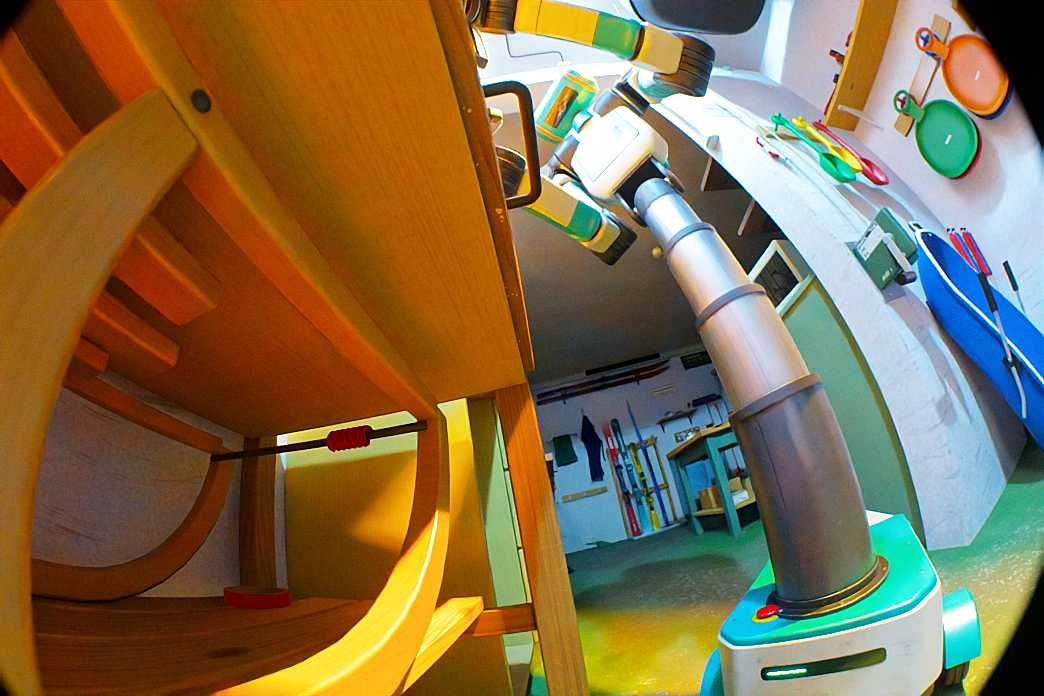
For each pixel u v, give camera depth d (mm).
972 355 248
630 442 4152
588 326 3613
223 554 395
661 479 3842
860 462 584
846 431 649
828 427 286
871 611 138
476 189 195
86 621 74
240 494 461
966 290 316
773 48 966
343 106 131
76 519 168
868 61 441
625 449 4039
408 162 170
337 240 208
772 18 826
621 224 605
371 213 195
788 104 942
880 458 504
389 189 183
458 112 148
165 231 107
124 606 137
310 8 82
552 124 818
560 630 310
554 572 345
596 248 611
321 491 593
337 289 170
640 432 4183
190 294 129
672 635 683
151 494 301
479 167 194
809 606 222
